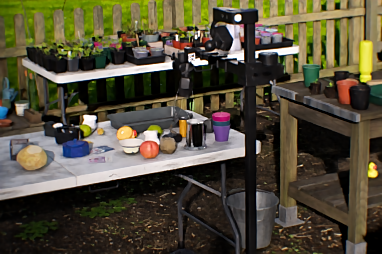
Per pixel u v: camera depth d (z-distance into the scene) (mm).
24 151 3913
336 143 6814
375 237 5029
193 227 5269
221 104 8030
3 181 3798
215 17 3795
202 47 6228
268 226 4909
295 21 7877
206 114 7715
